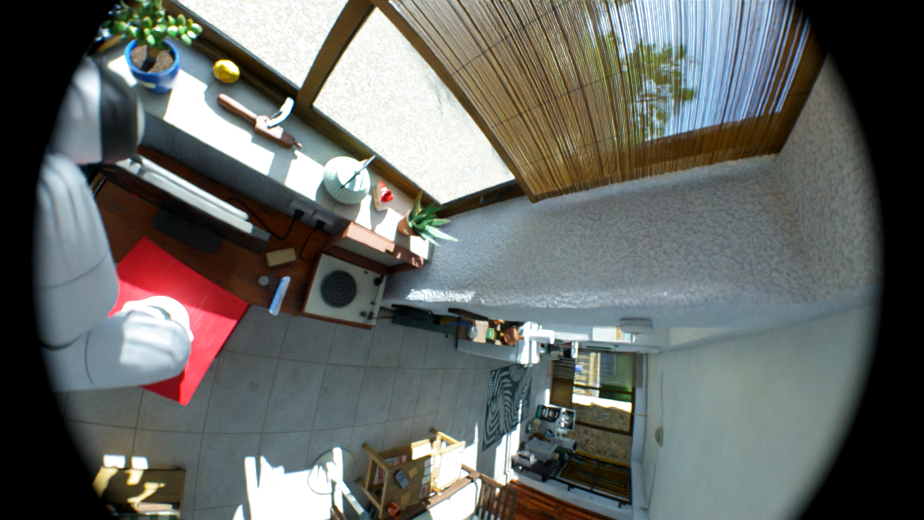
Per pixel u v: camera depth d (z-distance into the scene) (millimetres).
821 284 232
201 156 514
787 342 448
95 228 113
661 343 1686
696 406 1257
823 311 270
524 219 818
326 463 1250
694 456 1114
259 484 926
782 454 366
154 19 190
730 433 727
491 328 1734
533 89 409
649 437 3138
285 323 1245
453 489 1741
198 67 380
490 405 3015
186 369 404
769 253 322
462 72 401
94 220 111
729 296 361
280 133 560
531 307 689
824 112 167
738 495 521
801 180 260
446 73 404
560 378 5454
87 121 87
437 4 285
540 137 523
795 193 283
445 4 285
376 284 1068
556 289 647
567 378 5344
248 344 1062
